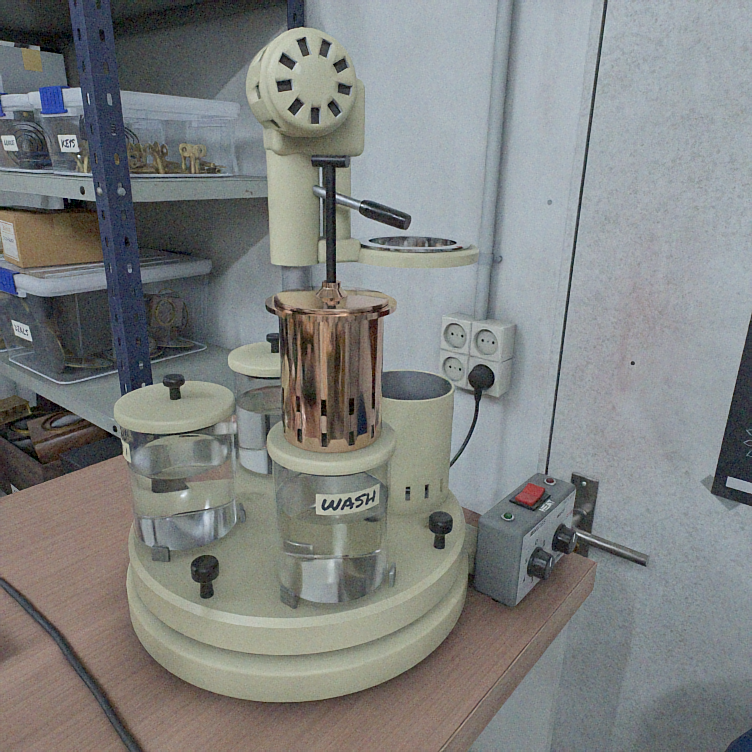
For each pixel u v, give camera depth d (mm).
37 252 1227
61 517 760
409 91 978
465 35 897
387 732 483
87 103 848
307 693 494
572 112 828
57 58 1154
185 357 1372
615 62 780
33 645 563
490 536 602
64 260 1265
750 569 827
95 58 822
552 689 748
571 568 682
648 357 843
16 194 1990
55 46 1588
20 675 531
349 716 496
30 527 739
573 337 905
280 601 499
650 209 796
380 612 498
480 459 1067
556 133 848
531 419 983
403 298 1088
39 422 1512
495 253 951
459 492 1115
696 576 876
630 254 825
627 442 892
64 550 697
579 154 836
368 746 471
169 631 522
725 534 836
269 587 515
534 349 949
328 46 437
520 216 910
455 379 1015
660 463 869
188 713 497
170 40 1319
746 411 782
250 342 1401
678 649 921
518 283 939
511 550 590
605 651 1002
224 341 1464
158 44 1348
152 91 1402
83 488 827
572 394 928
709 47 715
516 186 903
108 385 1197
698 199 759
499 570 605
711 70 719
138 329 957
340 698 512
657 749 986
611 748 1042
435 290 1040
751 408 778
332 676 493
